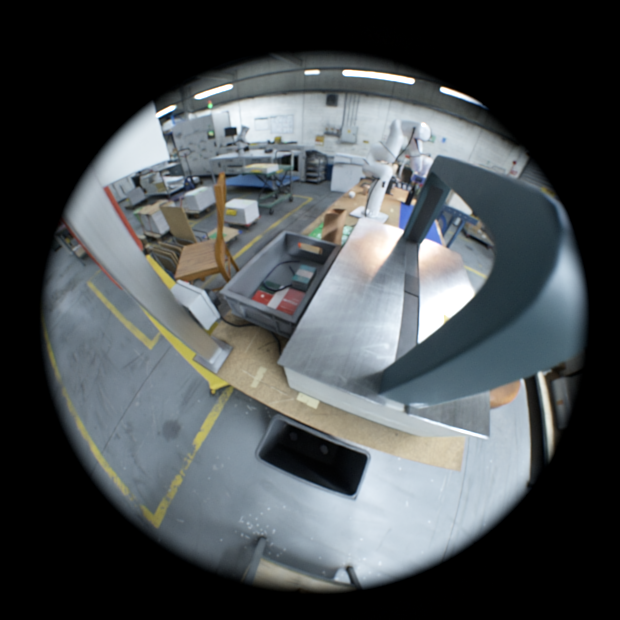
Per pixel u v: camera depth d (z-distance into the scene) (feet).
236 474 2.844
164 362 4.045
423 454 1.058
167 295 0.762
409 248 1.385
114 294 5.287
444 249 1.456
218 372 1.351
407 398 0.593
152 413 3.259
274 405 1.248
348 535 2.239
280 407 1.243
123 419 2.996
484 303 0.259
